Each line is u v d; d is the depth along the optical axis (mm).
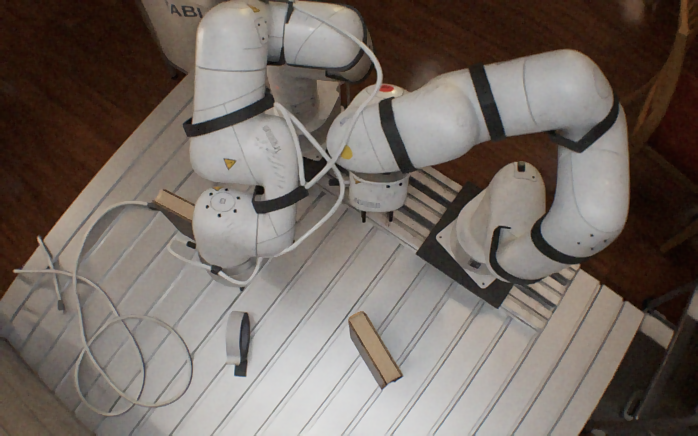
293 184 616
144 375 953
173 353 973
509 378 958
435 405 934
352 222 1055
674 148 1511
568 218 525
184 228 969
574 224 521
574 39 2216
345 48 620
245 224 625
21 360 949
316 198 1076
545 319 949
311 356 969
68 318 996
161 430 922
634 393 1489
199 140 586
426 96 531
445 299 1012
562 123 505
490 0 2291
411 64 2169
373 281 1027
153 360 968
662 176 1984
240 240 628
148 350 975
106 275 1034
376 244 1039
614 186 507
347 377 966
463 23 2243
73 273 1011
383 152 567
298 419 930
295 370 961
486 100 515
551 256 576
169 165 1106
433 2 2286
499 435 911
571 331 972
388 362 793
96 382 963
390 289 1009
